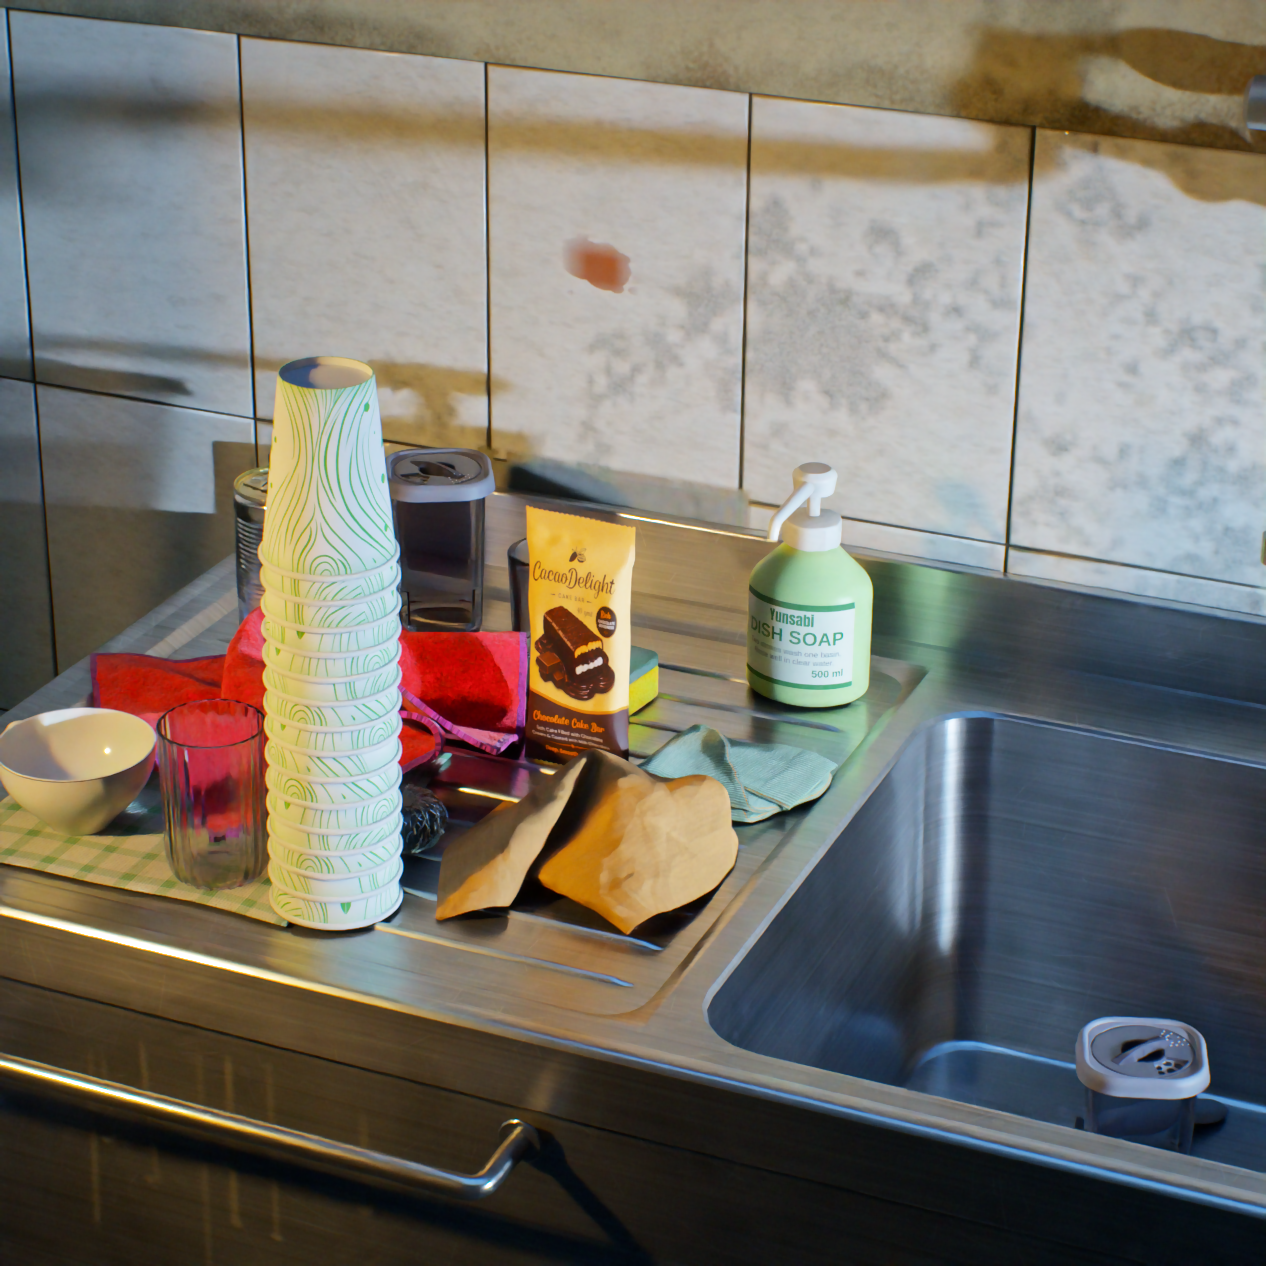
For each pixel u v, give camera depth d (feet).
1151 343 6.615
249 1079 5.823
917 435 6.923
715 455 7.153
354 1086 5.723
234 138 7.348
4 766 6.077
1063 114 6.493
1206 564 6.761
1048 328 6.697
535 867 5.992
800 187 6.805
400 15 7.041
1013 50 6.486
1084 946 6.834
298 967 5.694
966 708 6.748
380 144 7.195
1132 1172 5.108
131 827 6.226
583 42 6.882
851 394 6.950
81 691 6.783
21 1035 6.024
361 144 7.215
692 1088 5.380
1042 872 6.813
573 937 5.857
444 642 6.602
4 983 5.988
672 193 6.937
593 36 6.866
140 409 7.770
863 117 6.681
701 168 6.884
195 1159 5.962
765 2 6.670
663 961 5.778
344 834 5.762
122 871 6.053
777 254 6.891
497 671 6.607
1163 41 6.349
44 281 7.737
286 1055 5.762
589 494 7.327
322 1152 5.519
